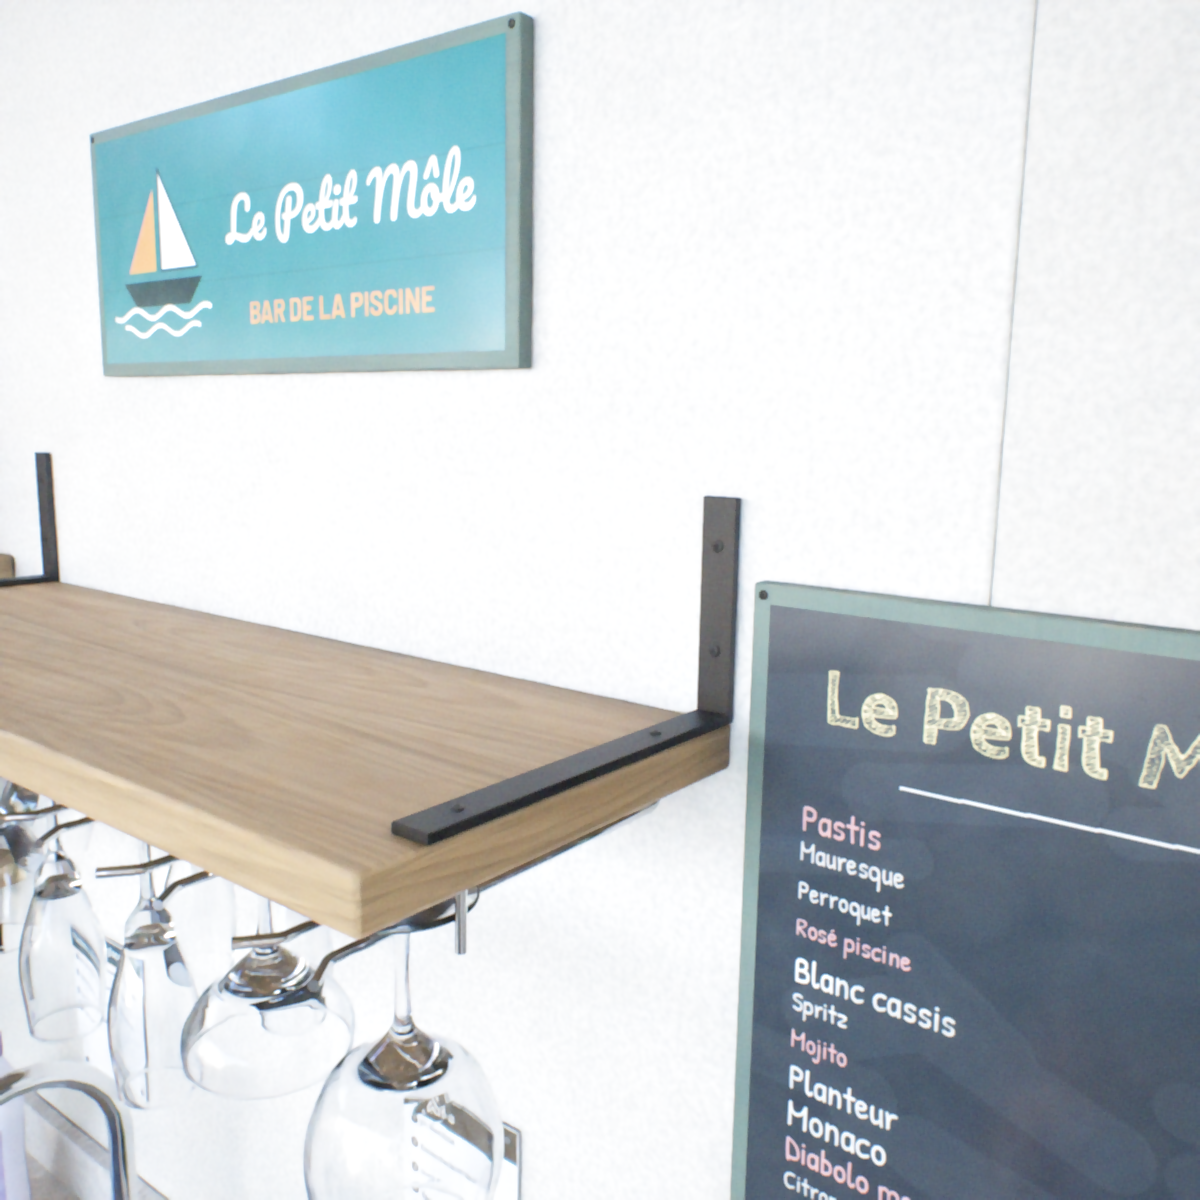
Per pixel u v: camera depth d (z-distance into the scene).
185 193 0.931
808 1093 0.653
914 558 0.589
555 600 0.751
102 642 0.872
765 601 0.631
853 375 0.598
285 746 0.607
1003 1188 0.584
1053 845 0.546
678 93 0.644
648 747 0.598
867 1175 0.634
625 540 0.707
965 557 0.572
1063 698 0.534
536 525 0.753
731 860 0.686
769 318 0.625
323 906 0.453
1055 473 0.539
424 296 0.770
